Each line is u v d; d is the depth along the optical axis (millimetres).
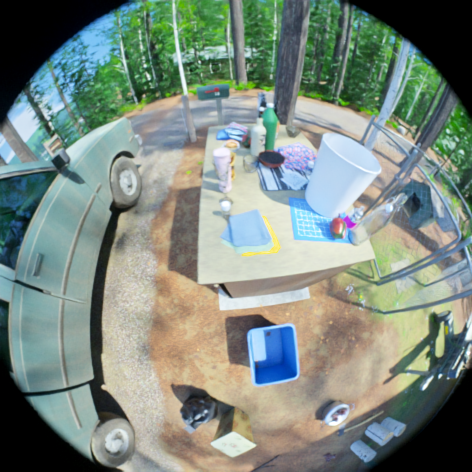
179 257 1657
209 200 668
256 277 512
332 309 1343
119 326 1272
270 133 704
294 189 689
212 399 968
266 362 1153
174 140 2964
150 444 510
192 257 1655
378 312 1248
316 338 1224
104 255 1679
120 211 2024
